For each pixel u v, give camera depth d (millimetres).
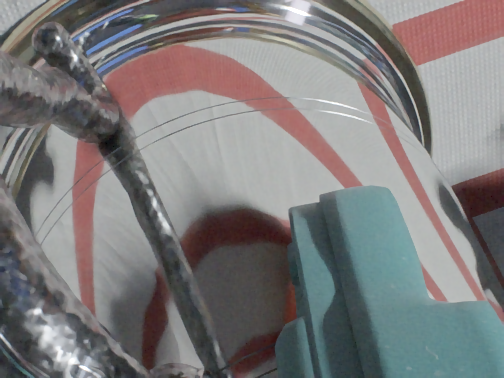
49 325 72
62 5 176
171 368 98
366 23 194
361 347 68
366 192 90
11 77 107
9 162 180
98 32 175
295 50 172
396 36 199
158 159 145
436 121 220
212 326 116
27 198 165
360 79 177
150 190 140
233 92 155
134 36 174
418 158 158
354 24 190
